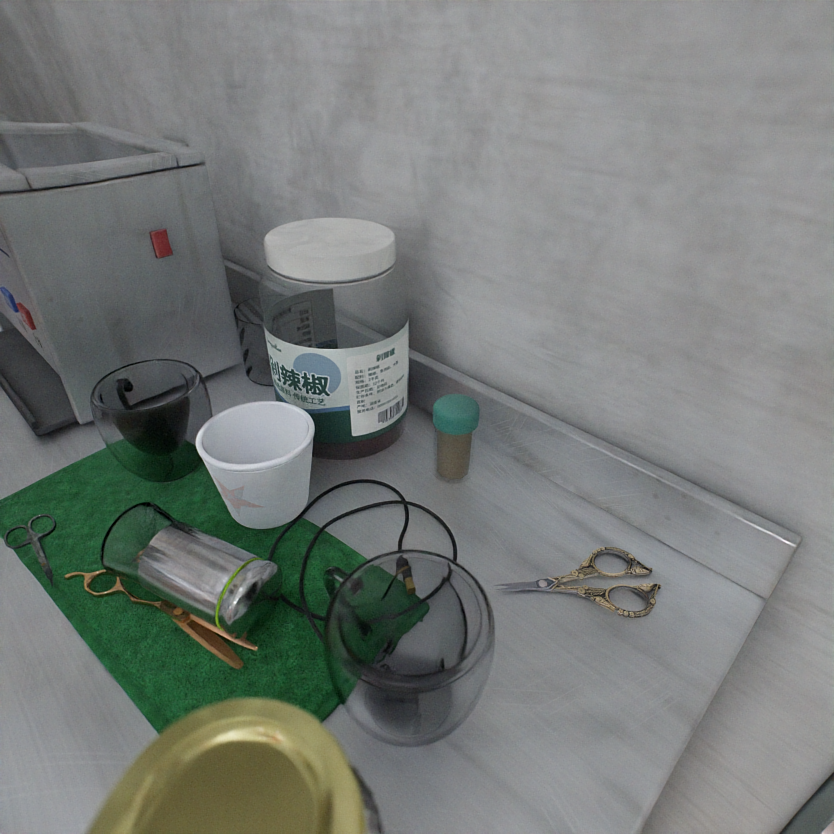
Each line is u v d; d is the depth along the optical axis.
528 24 0.388
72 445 0.558
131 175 0.515
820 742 0.461
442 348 0.587
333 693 0.353
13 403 0.594
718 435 0.416
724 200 0.349
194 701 0.345
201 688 0.352
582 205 0.417
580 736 0.337
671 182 0.367
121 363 0.576
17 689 0.353
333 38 0.518
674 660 0.380
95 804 0.303
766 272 0.349
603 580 0.436
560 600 0.420
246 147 0.688
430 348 0.601
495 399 0.537
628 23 0.345
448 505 0.499
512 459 0.555
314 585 0.421
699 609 0.415
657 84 0.347
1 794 0.312
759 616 0.451
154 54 0.752
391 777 0.316
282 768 0.172
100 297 0.534
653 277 0.402
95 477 0.513
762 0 0.301
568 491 0.519
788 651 0.445
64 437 0.568
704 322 0.389
